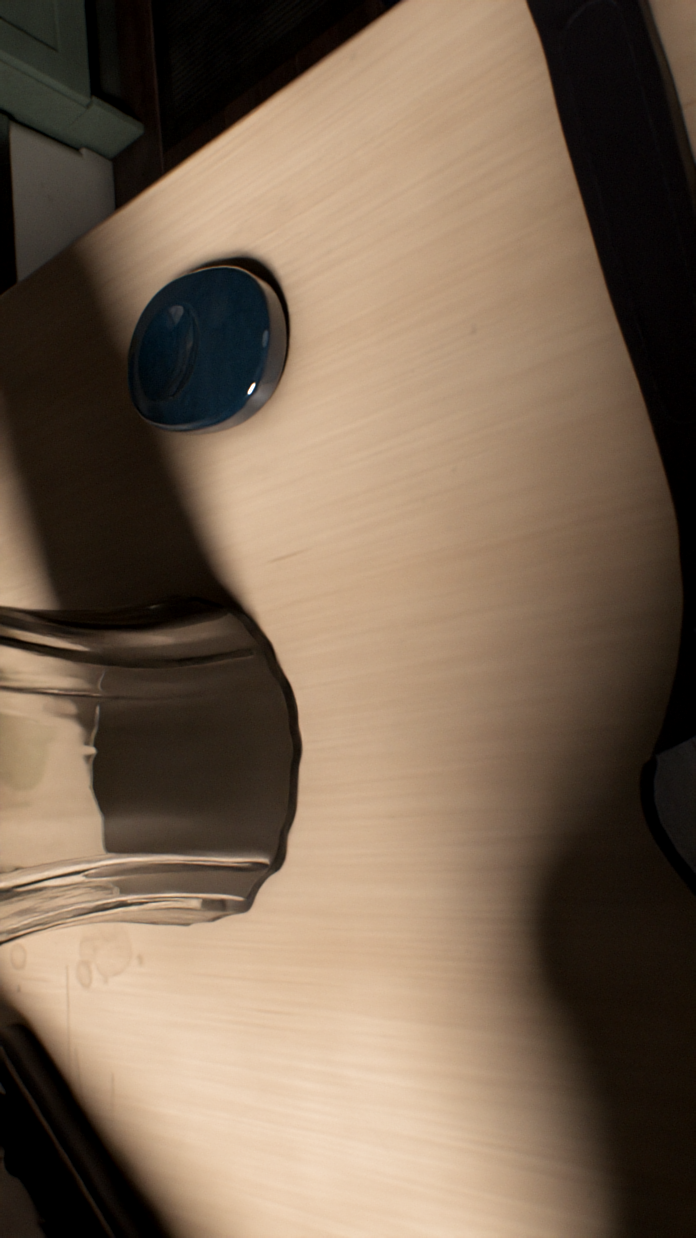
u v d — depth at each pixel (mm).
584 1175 136
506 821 147
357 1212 162
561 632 143
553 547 144
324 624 173
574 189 145
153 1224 195
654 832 121
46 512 234
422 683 158
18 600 240
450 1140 150
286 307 184
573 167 137
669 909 130
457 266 158
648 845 132
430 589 158
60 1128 207
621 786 135
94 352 224
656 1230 129
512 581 148
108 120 1699
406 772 160
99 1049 209
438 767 156
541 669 144
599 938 136
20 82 1590
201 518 196
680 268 126
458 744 153
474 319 156
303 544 178
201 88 1635
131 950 204
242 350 179
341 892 167
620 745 136
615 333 139
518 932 145
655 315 128
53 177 1680
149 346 200
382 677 164
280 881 177
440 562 157
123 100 1788
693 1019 127
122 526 214
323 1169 167
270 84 1530
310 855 172
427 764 157
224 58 1600
